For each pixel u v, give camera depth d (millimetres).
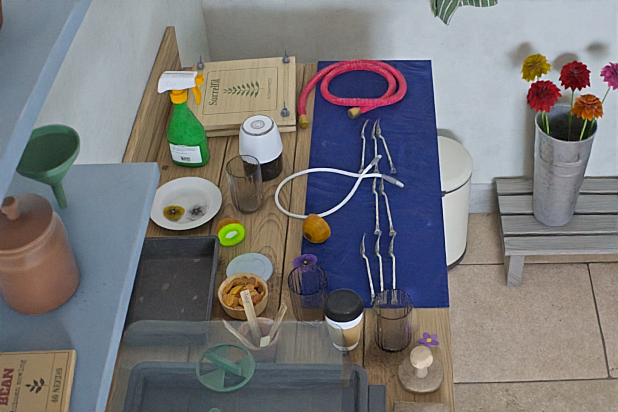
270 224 1722
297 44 2539
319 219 1647
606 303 2683
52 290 932
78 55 1430
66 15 793
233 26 2496
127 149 1710
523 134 2760
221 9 2455
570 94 2646
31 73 727
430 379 1438
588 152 2499
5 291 923
